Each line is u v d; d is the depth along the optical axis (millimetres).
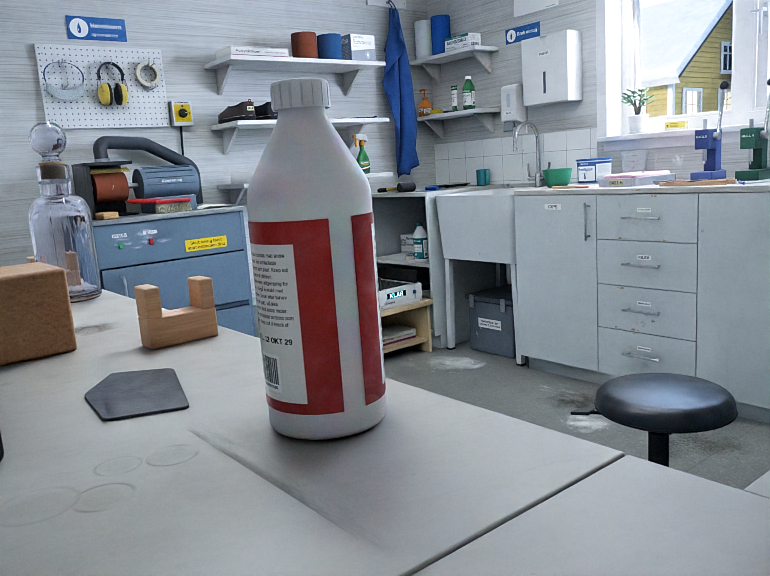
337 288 386
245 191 3628
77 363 624
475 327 3715
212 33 3429
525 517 303
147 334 655
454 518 306
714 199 2471
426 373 3411
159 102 3275
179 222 2986
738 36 3004
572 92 3465
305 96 384
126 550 299
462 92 4169
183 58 3350
